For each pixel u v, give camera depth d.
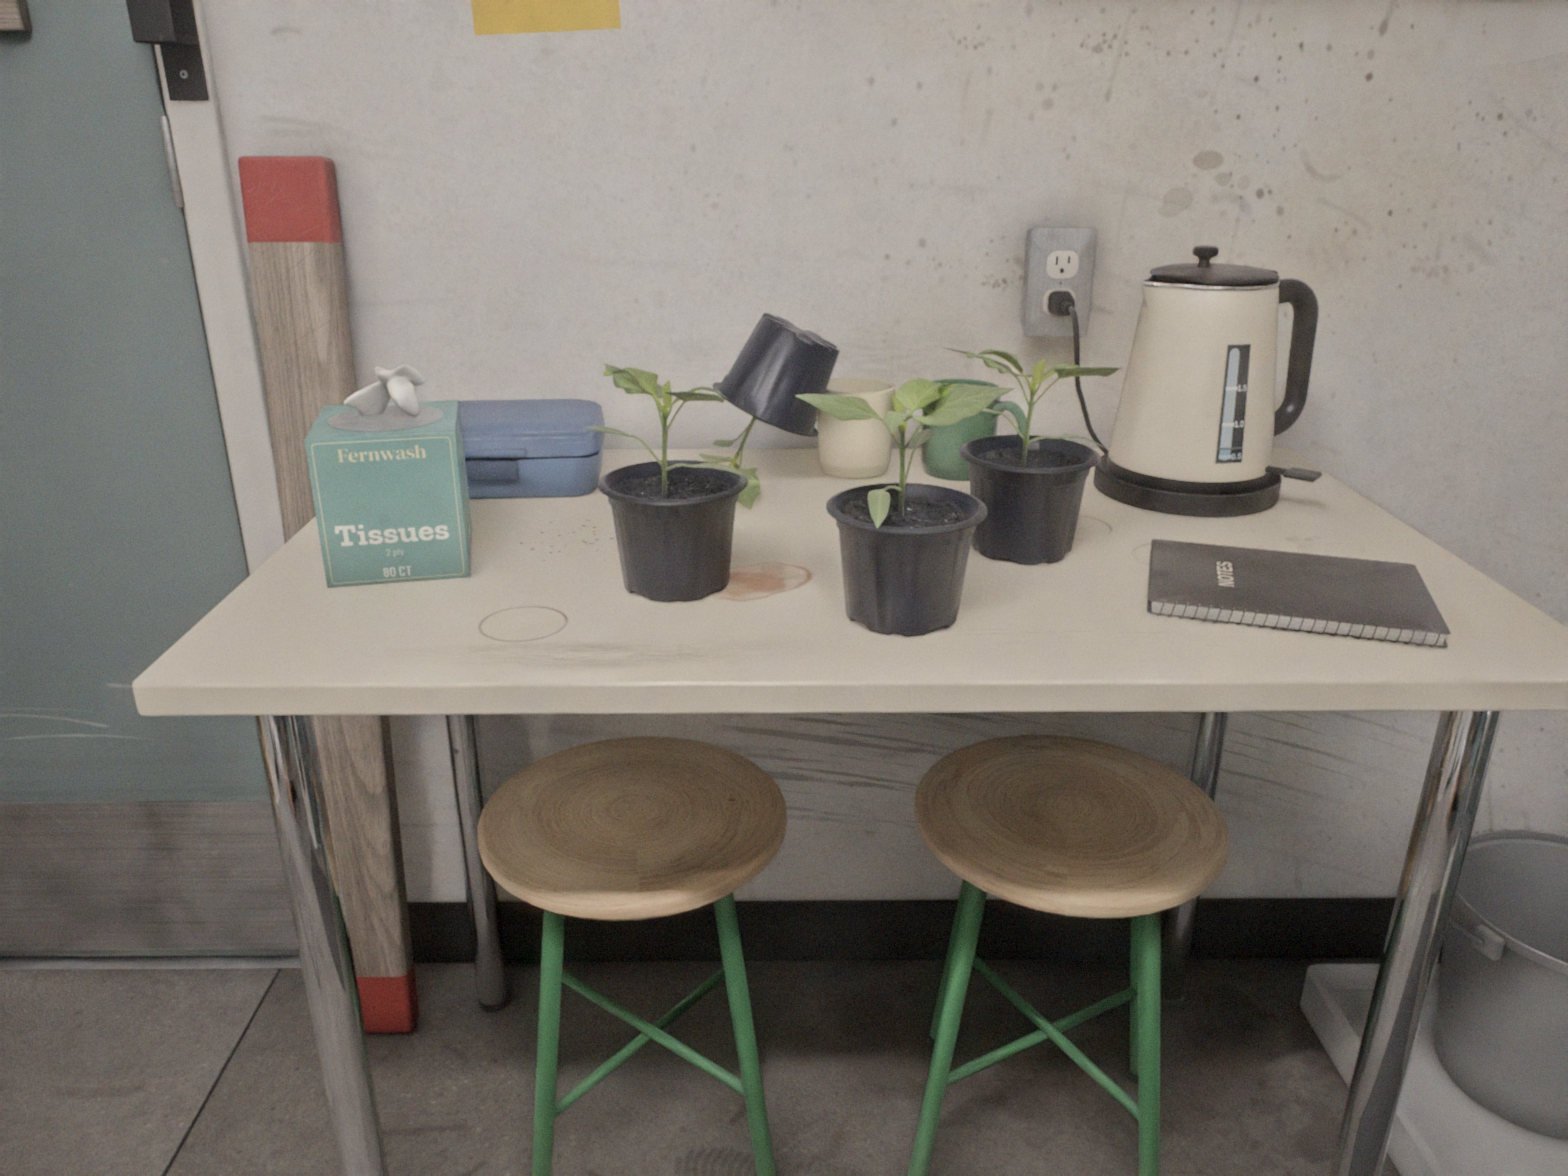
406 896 1.485
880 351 1.327
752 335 1.167
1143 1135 1.177
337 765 1.400
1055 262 1.247
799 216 1.272
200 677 0.808
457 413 0.996
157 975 1.615
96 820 1.554
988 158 1.251
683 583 0.921
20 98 1.223
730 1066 1.462
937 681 0.804
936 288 1.302
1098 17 1.201
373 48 1.206
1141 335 1.132
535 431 1.152
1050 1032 1.283
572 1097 1.208
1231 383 1.094
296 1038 1.506
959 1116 1.389
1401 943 0.962
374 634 0.874
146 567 1.421
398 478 0.937
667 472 0.985
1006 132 1.241
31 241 1.277
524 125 1.235
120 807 1.547
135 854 1.574
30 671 1.472
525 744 1.515
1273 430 1.151
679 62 1.213
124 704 1.491
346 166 1.249
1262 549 1.009
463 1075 1.448
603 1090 1.426
